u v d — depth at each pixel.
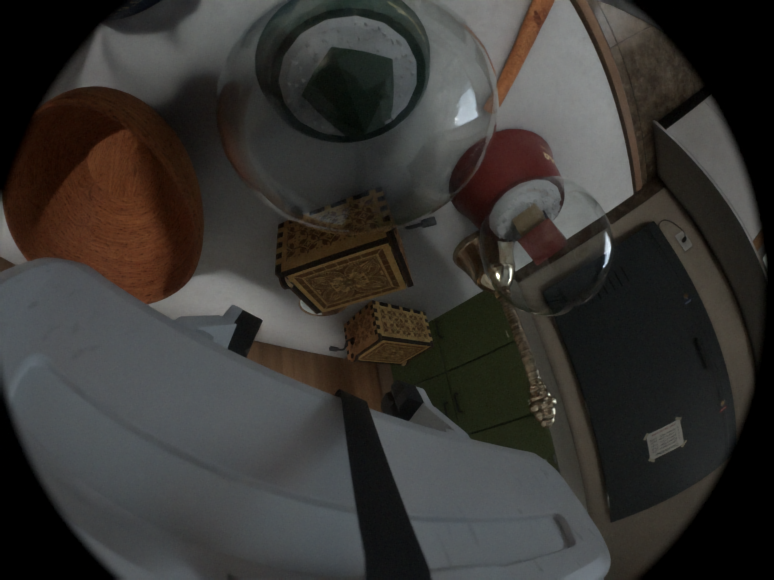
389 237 0.141
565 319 1.479
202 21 0.065
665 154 0.953
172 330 0.061
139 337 0.051
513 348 1.314
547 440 1.051
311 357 0.337
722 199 0.587
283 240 0.162
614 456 1.027
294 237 0.160
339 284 0.168
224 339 0.098
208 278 0.199
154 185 0.116
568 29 0.079
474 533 0.052
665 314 1.033
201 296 0.216
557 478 0.091
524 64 0.101
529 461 0.096
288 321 0.272
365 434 0.060
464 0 0.075
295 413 0.063
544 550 0.051
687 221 1.035
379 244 0.144
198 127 0.107
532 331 1.557
